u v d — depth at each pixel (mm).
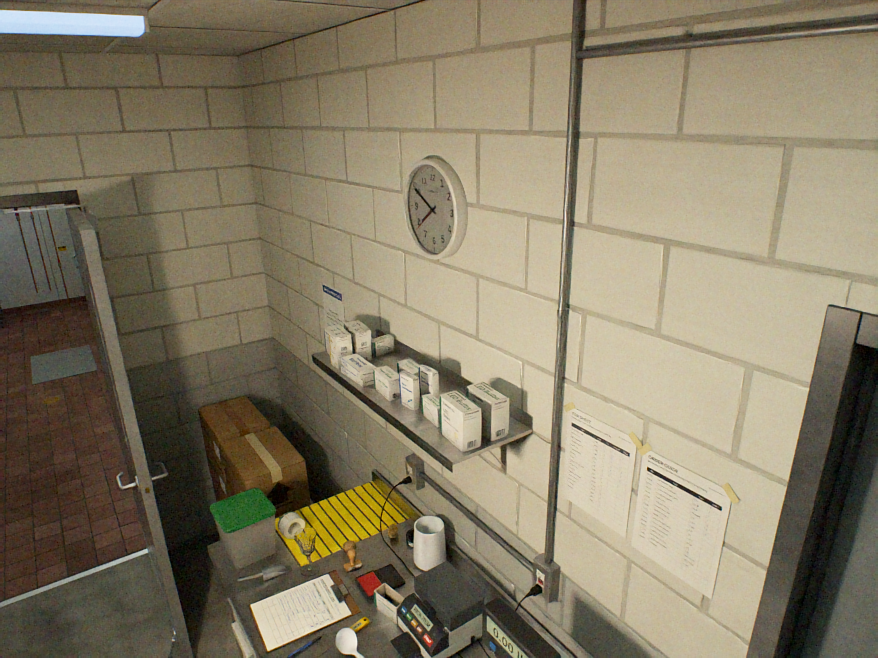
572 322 1437
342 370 2024
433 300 1942
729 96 1004
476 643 1818
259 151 3021
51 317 7781
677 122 1097
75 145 2693
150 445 3282
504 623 1376
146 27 1631
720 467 1180
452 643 1752
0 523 3773
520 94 1415
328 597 1998
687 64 1056
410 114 1819
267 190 3044
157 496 3389
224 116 3029
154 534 2469
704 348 1155
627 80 1164
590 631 1635
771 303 1023
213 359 3357
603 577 1544
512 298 1606
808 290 967
